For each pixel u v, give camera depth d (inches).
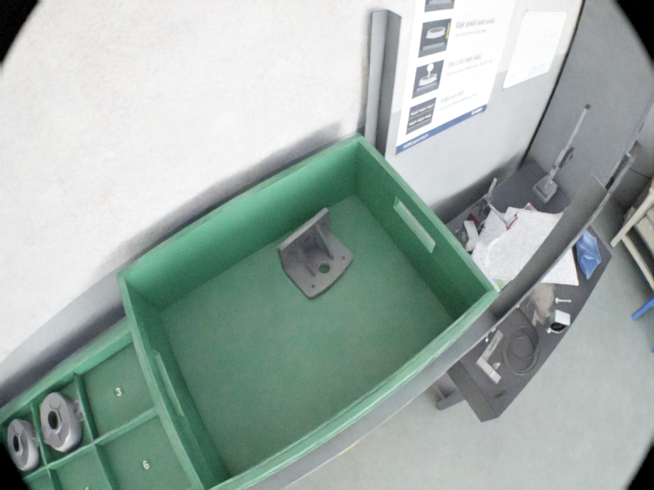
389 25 19.93
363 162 25.76
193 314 24.77
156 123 17.08
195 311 24.89
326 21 18.63
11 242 13.97
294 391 22.10
